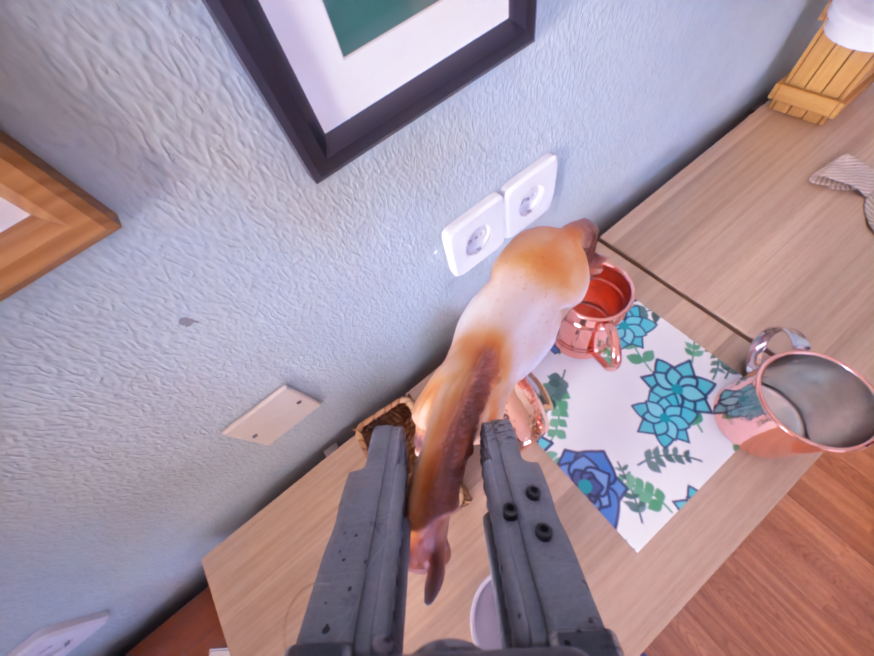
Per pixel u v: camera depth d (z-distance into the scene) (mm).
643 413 456
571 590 70
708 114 601
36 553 317
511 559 78
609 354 498
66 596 388
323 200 258
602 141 445
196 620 534
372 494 95
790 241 528
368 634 65
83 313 209
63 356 219
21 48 135
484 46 241
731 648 878
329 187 254
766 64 612
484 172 346
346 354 410
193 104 177
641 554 392
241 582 451
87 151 165
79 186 171
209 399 322
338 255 302
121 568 419
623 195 609
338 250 298
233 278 255
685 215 582
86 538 345
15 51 134
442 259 401
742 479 407
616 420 458
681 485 413
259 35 162
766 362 366
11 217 158
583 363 499
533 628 65
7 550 294
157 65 160
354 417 538
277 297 291
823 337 460
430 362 576
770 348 465
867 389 341
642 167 579
